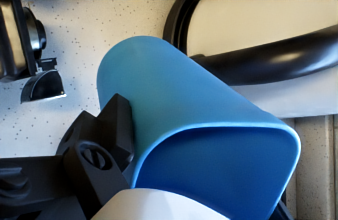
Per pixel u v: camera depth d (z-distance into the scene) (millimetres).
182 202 64
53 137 327
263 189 146
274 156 140
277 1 273
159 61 153
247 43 294
